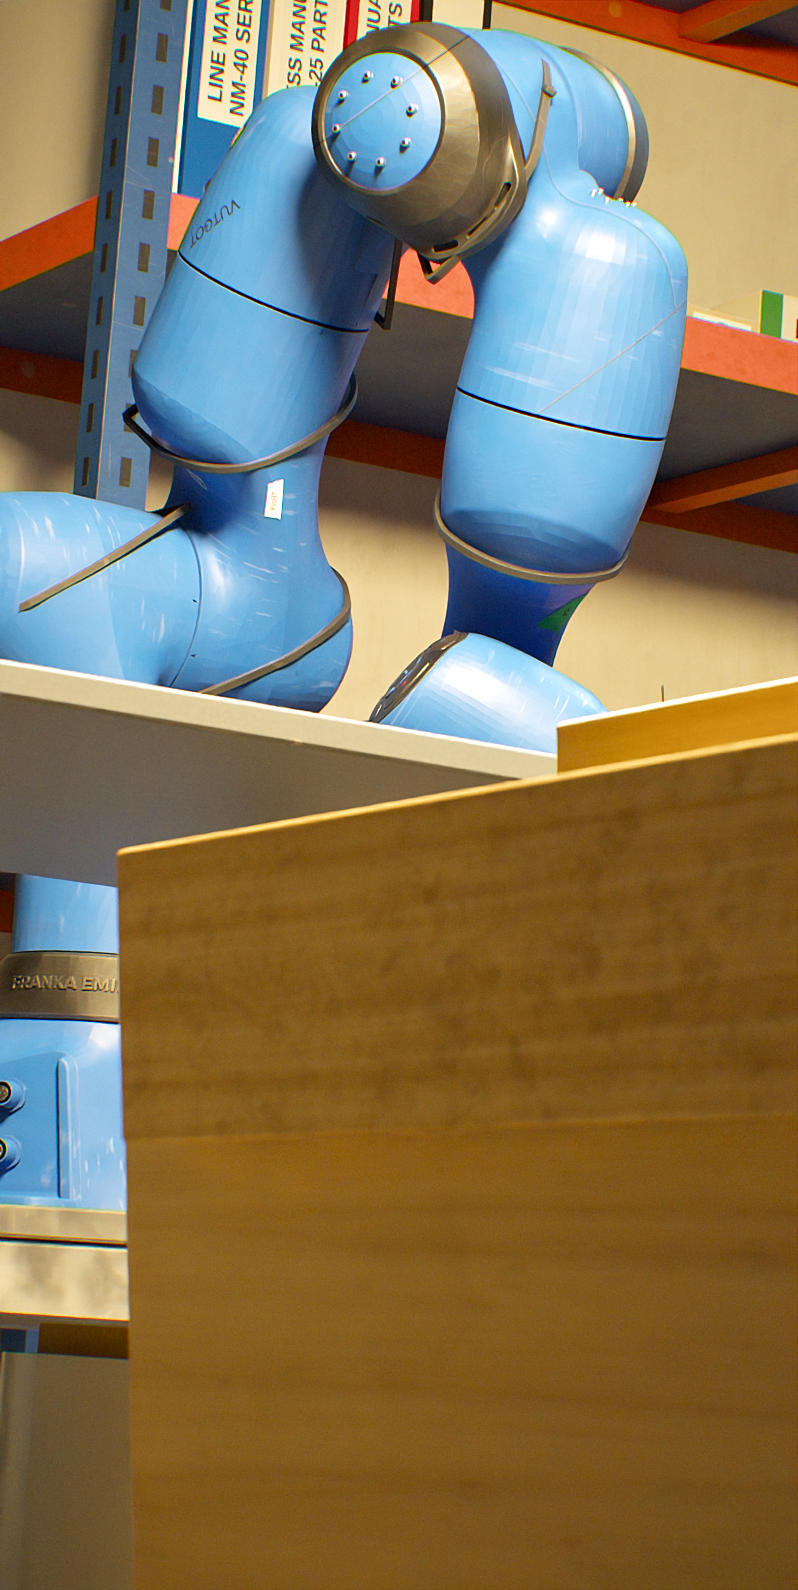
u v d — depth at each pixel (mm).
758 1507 791
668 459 3520
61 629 2170
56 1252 2007
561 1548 848
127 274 2845
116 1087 2160
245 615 2230
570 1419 847
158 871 964
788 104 3752
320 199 2142
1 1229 2015
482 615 2198
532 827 830
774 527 3687
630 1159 831
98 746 1387
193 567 2220
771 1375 789
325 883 899
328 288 2157
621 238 2064
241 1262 965
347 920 890
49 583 2165
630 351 2067
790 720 1151
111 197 2863
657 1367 821
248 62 3057
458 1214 885
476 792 849
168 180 2869
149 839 1607
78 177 3025
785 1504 784
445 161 2035
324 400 2192
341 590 2292
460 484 2097
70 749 1398
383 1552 908
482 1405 875
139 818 1551
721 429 3402
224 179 2165
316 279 2152
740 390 3271
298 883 909
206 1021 943
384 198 2052
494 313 2084
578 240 2062
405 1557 900
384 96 2038
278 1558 947
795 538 3698
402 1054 870
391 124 2037
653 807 794
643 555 3621
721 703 1179
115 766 1428
